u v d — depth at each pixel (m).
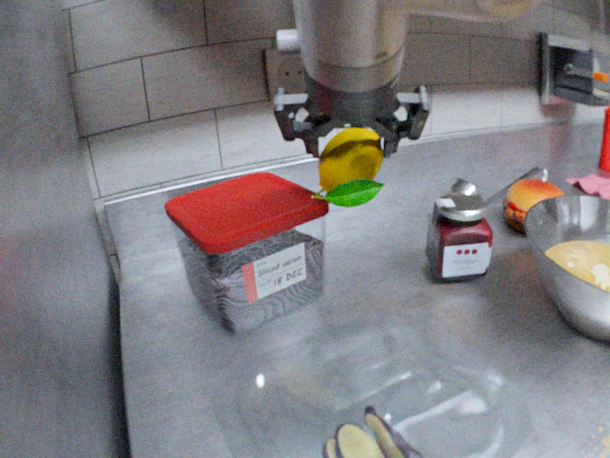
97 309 0.439
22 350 0.197
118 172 0.604
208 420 0.358
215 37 0.573
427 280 0.533
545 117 0.883
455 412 0.342
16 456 0.142
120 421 0.378
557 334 0.409
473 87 0.772
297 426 0.348
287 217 0.435
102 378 0.368
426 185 0.789
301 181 0.691
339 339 0.449
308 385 0.393
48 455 0.178
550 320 0.432
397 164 0.745
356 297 0.515
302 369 0.413
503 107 0.821
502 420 0.324
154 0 0.515
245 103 0.634
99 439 0.285
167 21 0.536
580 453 0.268
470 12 0.204
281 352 0.437
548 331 0.416
